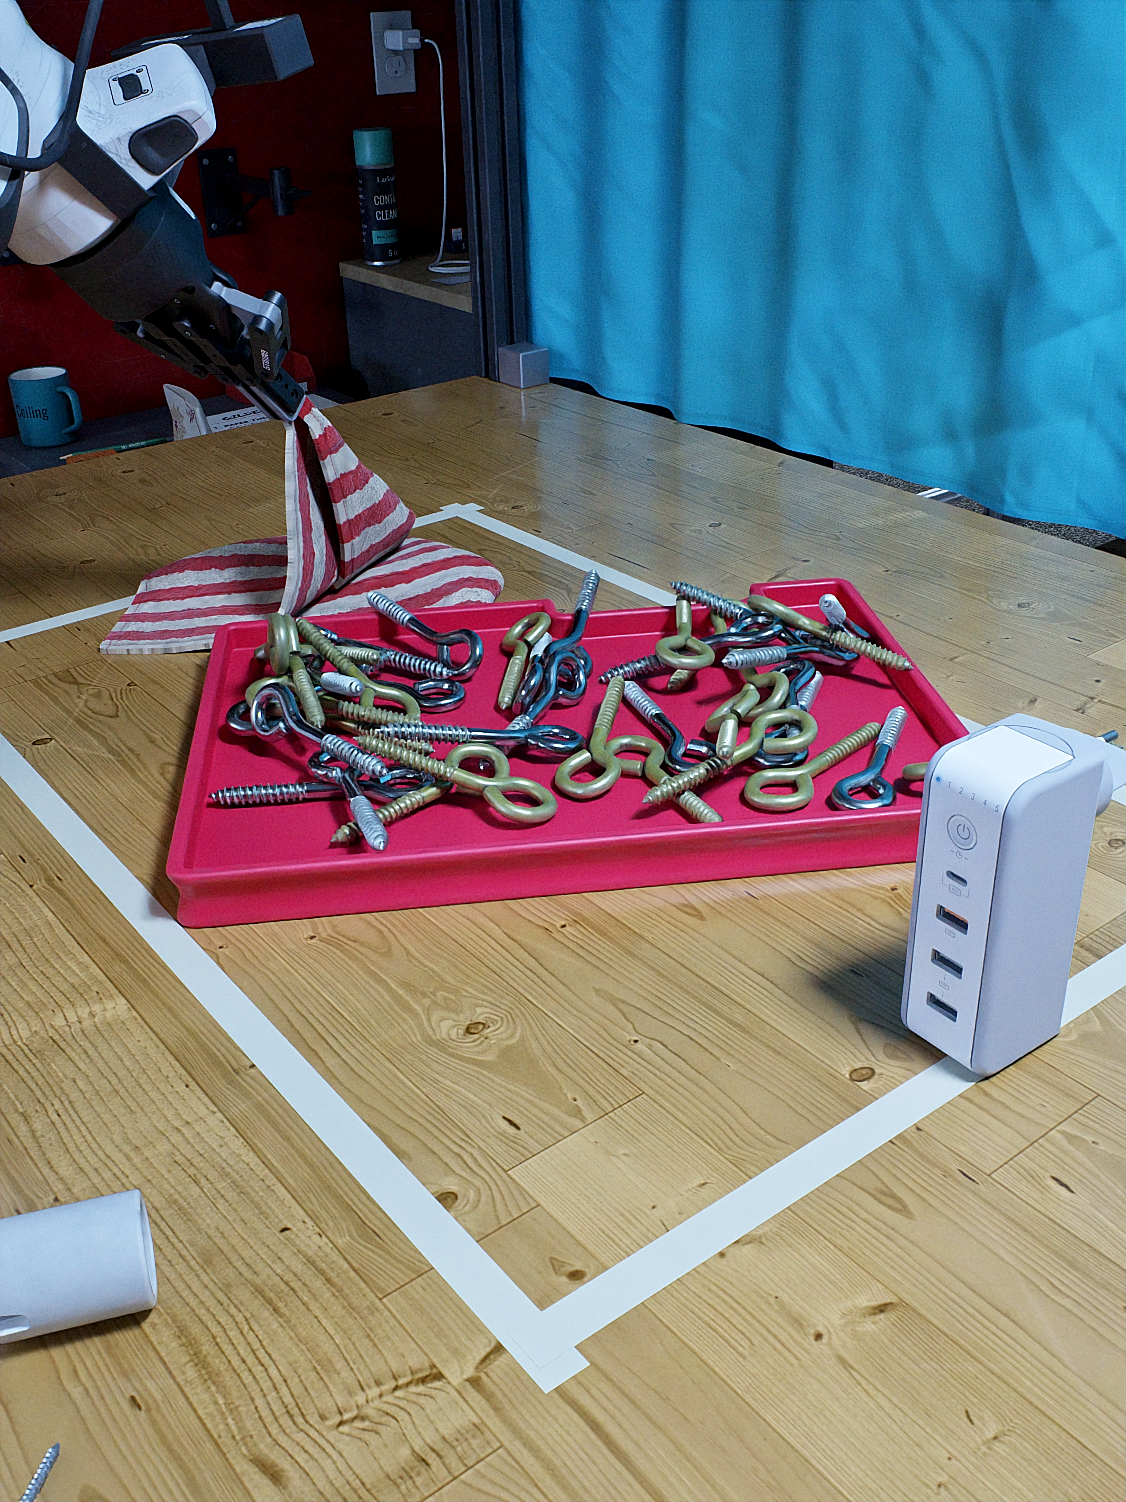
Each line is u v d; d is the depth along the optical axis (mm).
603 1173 533
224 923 674
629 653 892
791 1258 496
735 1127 552
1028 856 523
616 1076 578
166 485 1250
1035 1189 520
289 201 2025
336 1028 609
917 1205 515
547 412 1414
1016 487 1112
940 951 559
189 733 847
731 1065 582
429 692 846
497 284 1474
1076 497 1092
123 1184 535
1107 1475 423
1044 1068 575
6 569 1086
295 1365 464
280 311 805
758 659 808
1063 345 1049
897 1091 566
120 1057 597
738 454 1280
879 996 618
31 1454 439
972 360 1122
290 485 912
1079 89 976
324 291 2336
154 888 706
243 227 2216
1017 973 550
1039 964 557
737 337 1307
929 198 1101
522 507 1174
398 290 2198
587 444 1318
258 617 971
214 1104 571
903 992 584
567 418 1394
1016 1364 457
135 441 2076
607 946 654
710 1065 583
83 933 675
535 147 1432
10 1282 456
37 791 792
